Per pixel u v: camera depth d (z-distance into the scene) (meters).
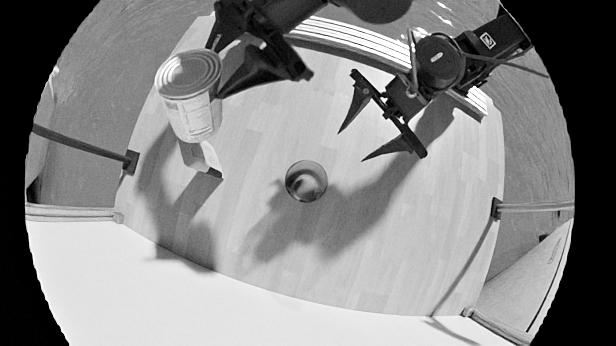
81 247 0.222
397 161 0.473
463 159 0.473
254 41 0.497
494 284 0.795
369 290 0.454
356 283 0.455
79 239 0.238
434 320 0.416
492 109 0.486
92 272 0.192
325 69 0.489
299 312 0.385
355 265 0.458
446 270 0.454
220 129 0.480
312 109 0.482
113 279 0.220
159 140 0.480
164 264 0.377
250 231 0.464
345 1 0.101
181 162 0.475
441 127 0.479
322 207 0.467
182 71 0.178
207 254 0.461
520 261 0.819
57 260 0.125
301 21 0.163
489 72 0.295
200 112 0.208
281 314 0.358
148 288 0.262
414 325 0.387
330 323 0.363
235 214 0.467
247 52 0.150
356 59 0.492
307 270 0.458
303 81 0.487
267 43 0.169
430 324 0.391
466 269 0.453
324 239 0.463
